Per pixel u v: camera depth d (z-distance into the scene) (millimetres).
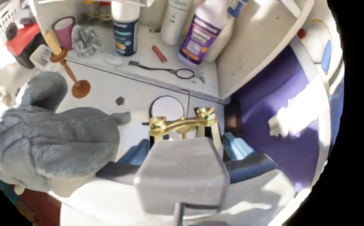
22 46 204
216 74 380
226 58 340
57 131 88
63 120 109
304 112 85
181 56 363
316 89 64
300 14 76
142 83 335
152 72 338
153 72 338
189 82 342
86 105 273
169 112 266
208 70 382
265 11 174
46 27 245
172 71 352
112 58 314
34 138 61
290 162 83
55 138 82
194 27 273
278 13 134
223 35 300
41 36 278
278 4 128
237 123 258
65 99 267
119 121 249
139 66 336
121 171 62
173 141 59
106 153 87
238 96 315
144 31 435
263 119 194
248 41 240
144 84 334
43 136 71
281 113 140
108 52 351
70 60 333
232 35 323
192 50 322
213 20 231
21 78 257
